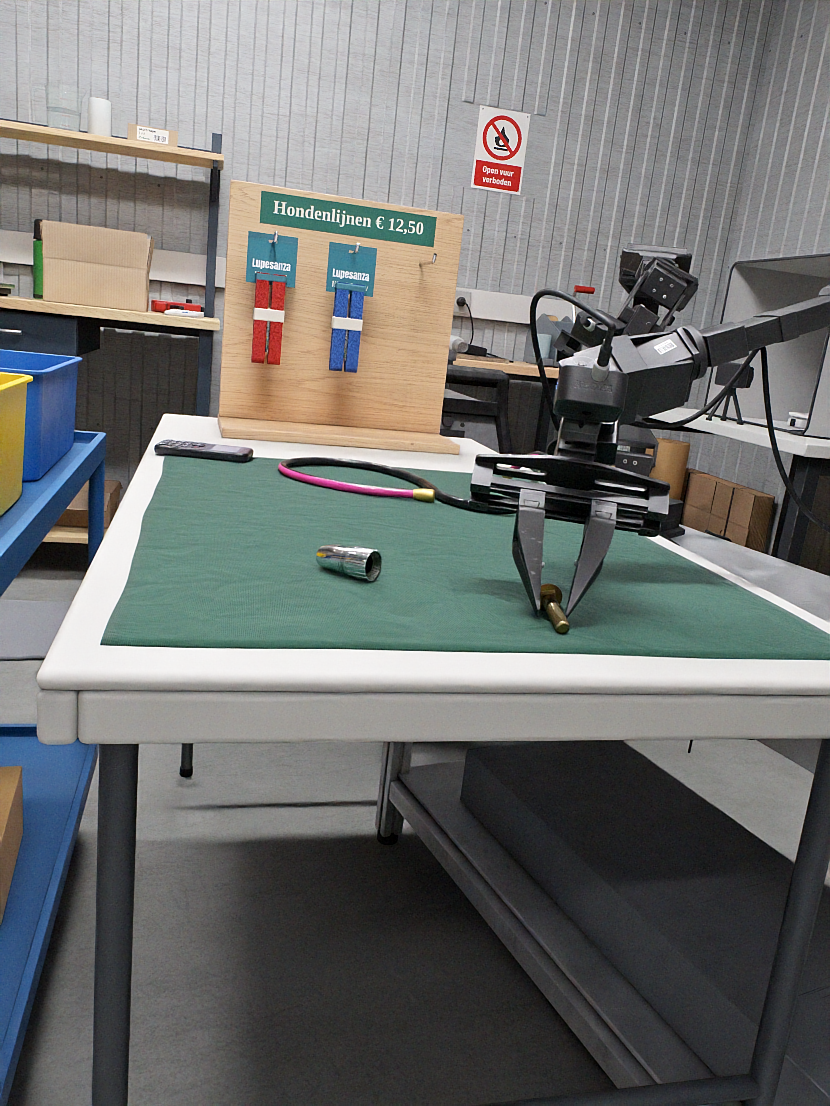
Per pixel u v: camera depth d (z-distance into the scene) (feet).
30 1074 3.458
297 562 2.330
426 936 4.503
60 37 9.693
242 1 10.000
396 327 4.938
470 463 4.533
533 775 4.623
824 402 7.321
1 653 7.283
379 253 4.800
